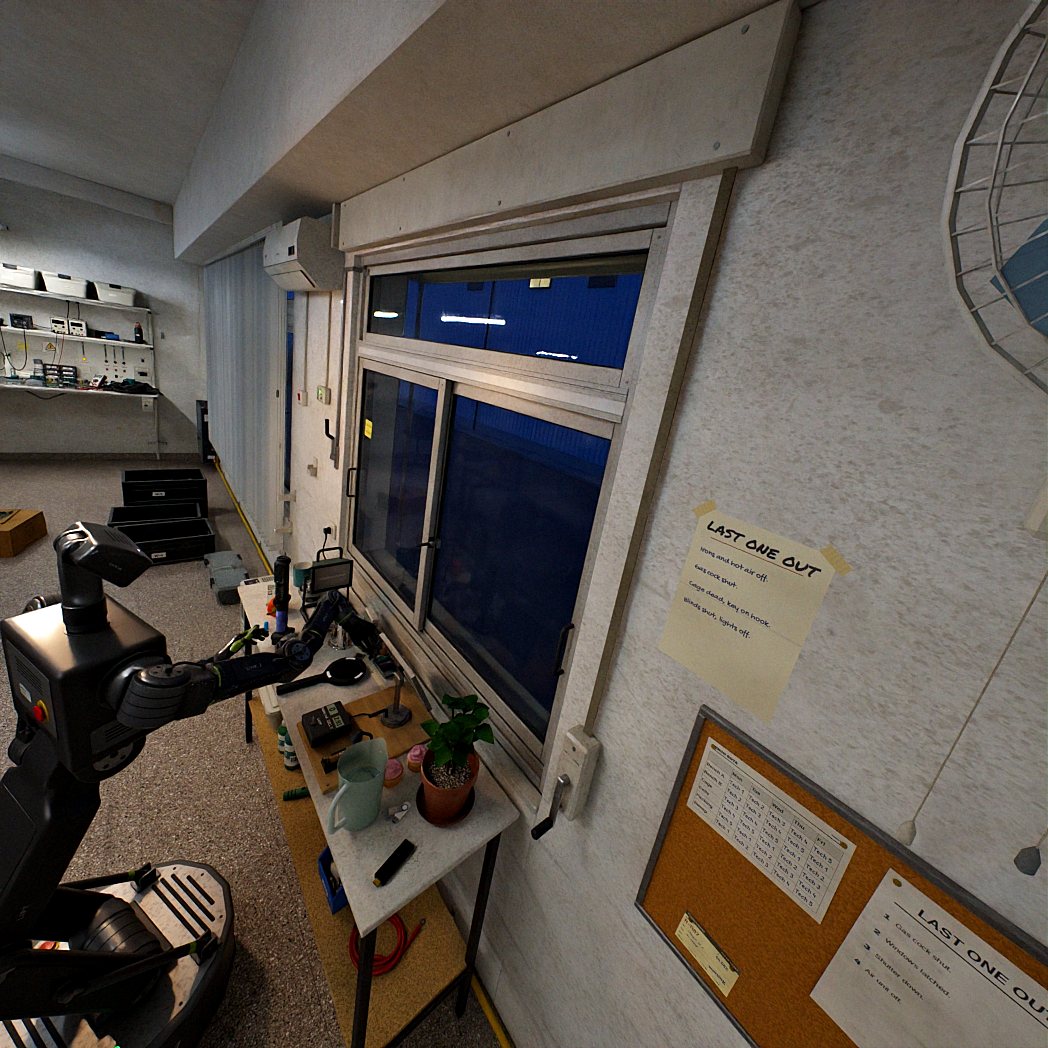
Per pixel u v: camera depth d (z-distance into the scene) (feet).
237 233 9.465
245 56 5.709
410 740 4.192
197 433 18.960
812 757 2.082
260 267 8.737
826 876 2.029
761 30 1.944
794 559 2.091
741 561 2.280
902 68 1.710
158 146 10.368
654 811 2.779
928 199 1.675
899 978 1.842
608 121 2.581
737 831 2.335
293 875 5.315
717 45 2.090
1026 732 1.560
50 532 11.687
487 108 3.123
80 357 16.040
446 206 3.940
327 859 4.738
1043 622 1.516
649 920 2.791
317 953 4.685
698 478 2.435
